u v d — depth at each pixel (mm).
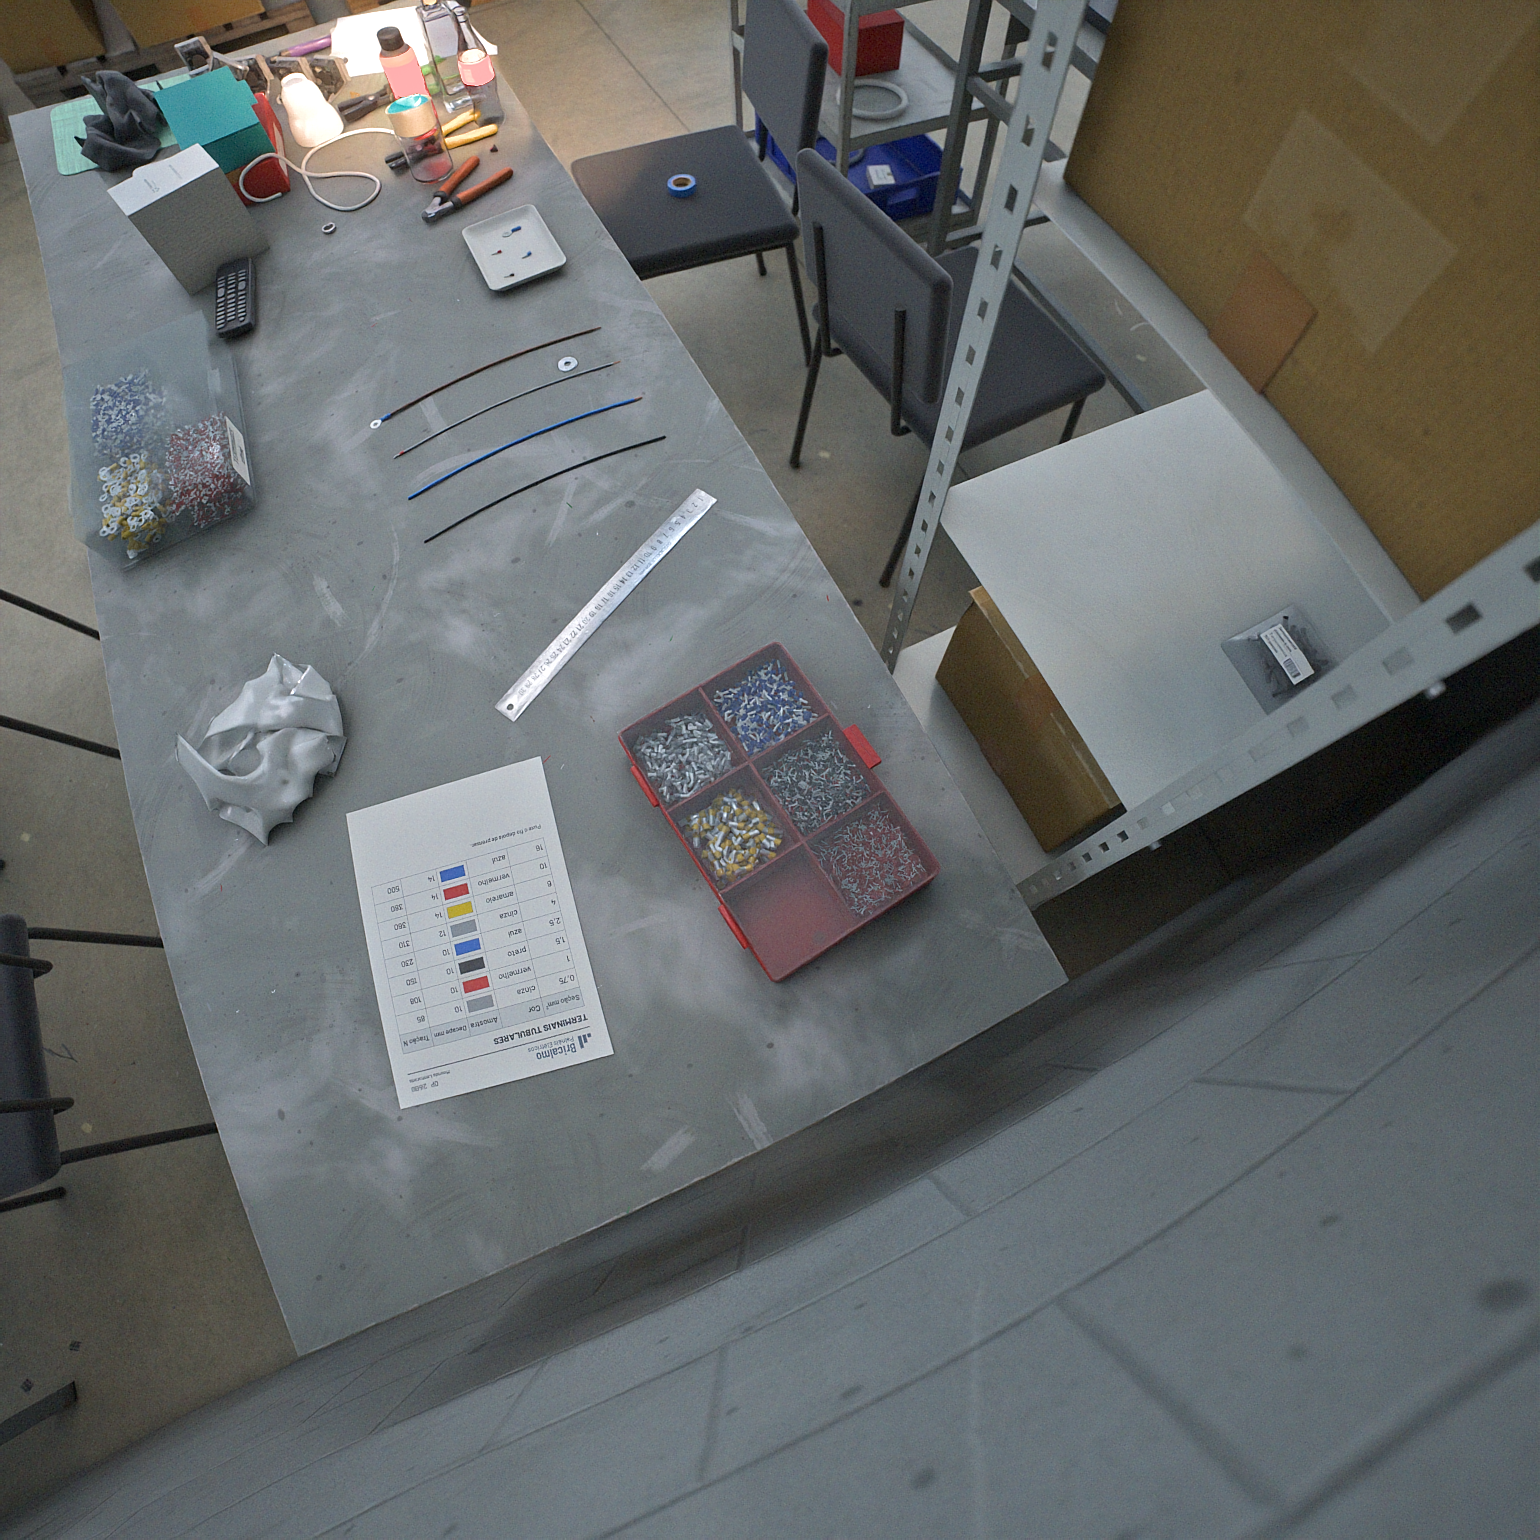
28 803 1684
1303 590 817
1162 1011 887
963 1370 352
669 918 782
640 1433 443
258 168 1070
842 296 1322
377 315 1024
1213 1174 416
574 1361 655
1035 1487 246
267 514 924
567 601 883
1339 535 396
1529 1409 182
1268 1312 271
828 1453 332
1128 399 1866
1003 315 1510
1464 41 259
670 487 928
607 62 2521
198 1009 747
